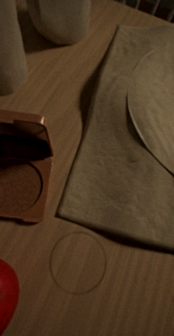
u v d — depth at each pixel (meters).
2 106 0.203
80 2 0.205
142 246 0.167
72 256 0.157
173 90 0.214
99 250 0.161
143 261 0.162
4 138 0.159
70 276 0.152
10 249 0.154
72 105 0.213
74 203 0.173
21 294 0.144
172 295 0.155
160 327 0.146
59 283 0.149
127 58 0.227
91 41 0.255
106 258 0.160
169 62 0.226
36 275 0.150
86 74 0.232
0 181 0.169
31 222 0.164
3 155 0.180
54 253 0.157
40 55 0.235
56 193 0.175
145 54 0.226
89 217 0.168
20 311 0.140
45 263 0.153
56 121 0.203
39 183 0.172
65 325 0.140
